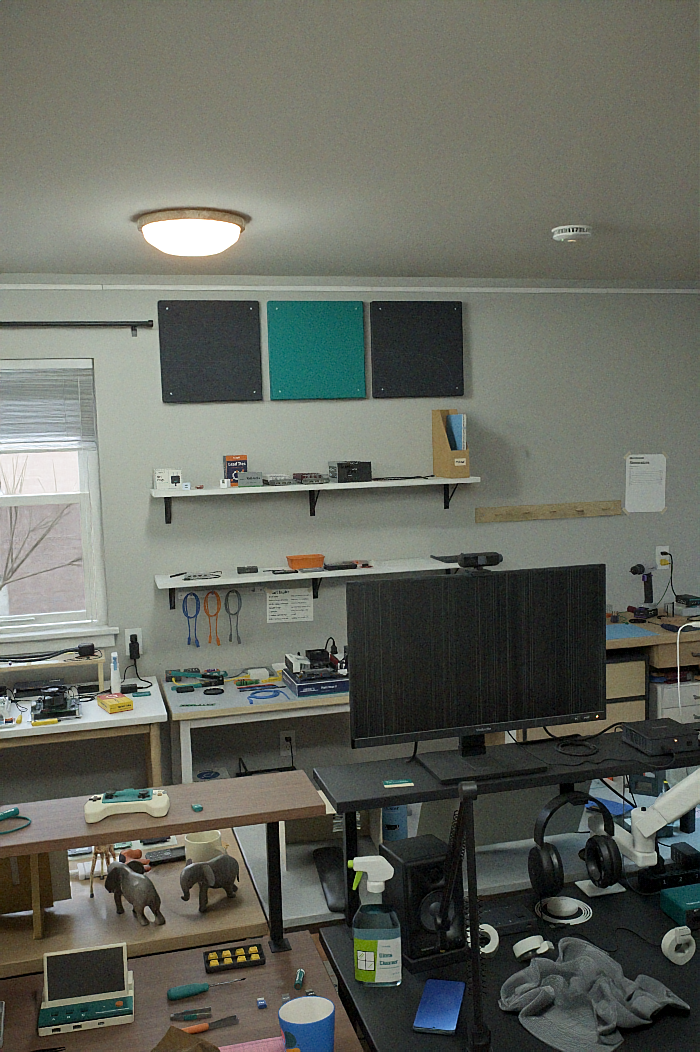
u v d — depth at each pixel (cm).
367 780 196.0
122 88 191.7
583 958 182.4
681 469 492.9
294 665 394.5
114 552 424.6
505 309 461.3
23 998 184.8
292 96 199.3
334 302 434.8
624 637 431.3
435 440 451.9
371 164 252.9
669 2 159.5
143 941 200.4
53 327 410.2
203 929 204.3
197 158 242.5
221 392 425.4
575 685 203.7
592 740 216.3
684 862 221.4
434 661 195.1
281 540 443.2
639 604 474.7
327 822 246.7
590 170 265.7
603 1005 169.3
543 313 466.4
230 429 432.9
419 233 346.3
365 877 225.6
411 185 276.4
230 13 158.7
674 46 178.6
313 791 190.9
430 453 457.9
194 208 296.9
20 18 158.2
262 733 448.8
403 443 454.1
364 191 281.8
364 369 441.1
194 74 185.3
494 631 197.9
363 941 183.7
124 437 421.5
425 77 190.7
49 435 416.2
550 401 471.3
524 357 465.8
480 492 466.1
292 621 447.7
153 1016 177.9
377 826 238.7
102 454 419.8
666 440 489.3
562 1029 169.7
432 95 201.2
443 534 463.1
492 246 376.2
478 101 205.9
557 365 470.6
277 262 397.8
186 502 430.7
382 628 191.6
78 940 201.4
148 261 386.5
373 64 183.0
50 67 179.6
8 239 335.1
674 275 468.1
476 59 182.0
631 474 485.8
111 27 162.8
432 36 170.6
